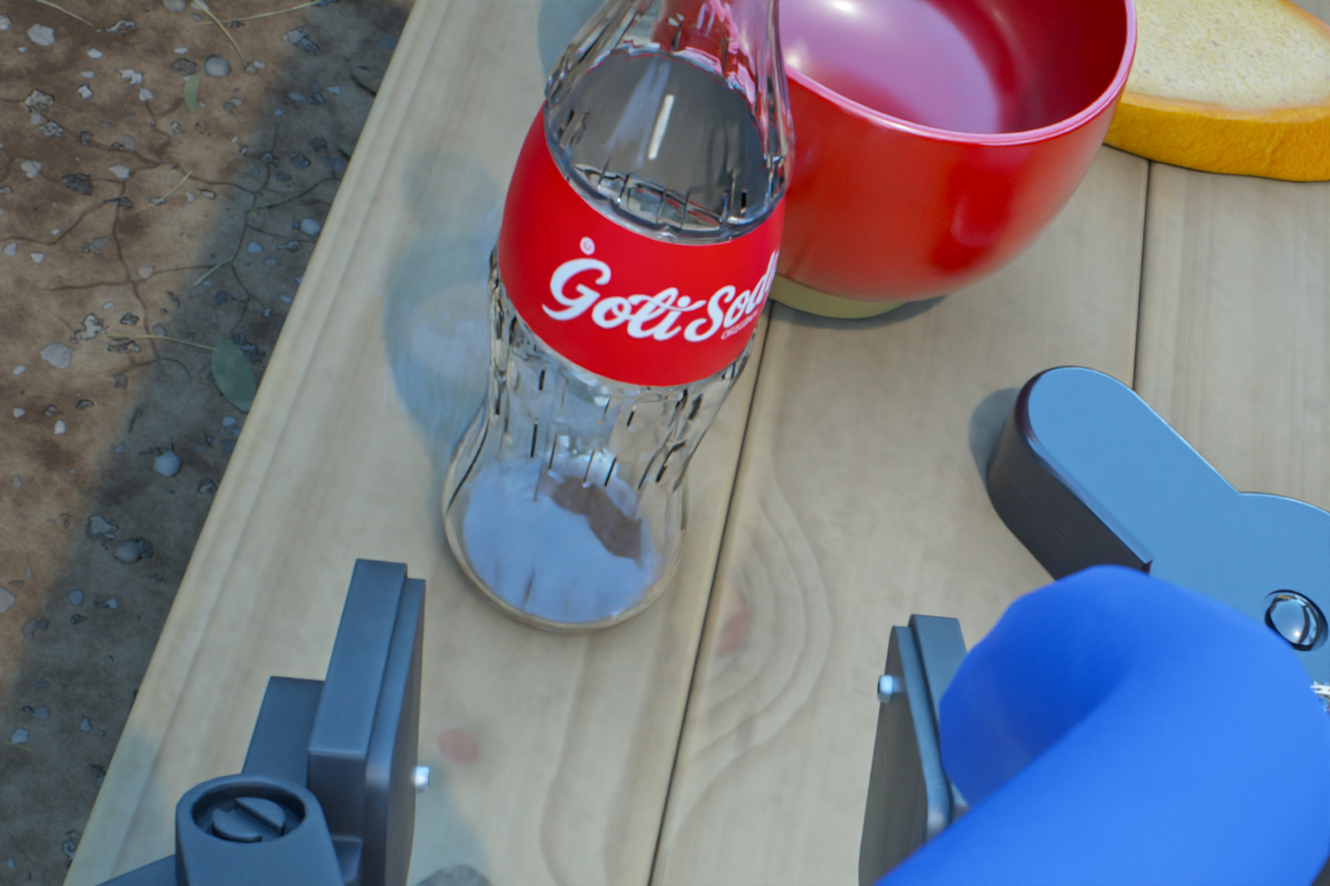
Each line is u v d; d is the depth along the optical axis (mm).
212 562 442
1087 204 610
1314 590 520
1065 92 557
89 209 1552
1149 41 626
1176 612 55
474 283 508
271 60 1696
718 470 507
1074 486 514
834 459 523
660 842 450
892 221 489
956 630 236
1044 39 563
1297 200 649
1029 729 59
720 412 517
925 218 490
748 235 395
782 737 474
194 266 1561
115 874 399
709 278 394
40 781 1315
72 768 1327
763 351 535
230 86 1665
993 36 573
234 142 1637
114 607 1396
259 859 180
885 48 576
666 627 478
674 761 463
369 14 1764
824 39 571
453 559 465
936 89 575
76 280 1515
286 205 1625
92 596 1394
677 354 404
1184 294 606
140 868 185
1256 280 621
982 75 574
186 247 1568
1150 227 616
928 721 221
